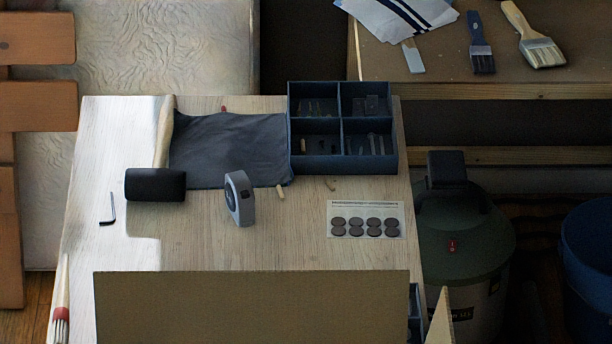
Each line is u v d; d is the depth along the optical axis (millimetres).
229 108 2761
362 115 2734
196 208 2539
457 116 3654
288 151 2626
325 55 3542
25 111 3217
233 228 2501
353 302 1947
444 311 1876
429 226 3157
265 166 2626
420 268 2431
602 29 2964
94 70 3263
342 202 2555
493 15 2998
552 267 3569
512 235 3251
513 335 3354
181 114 2728
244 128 2710
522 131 3685
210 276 1925
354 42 3444
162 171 2527
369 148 2667
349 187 2588
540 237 3653
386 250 2463
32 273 3528
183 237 2481
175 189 2517
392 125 2678
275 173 2611
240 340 1969
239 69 3278
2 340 3356
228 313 1950
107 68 3261
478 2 3035
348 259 2445
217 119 2721
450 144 3703
